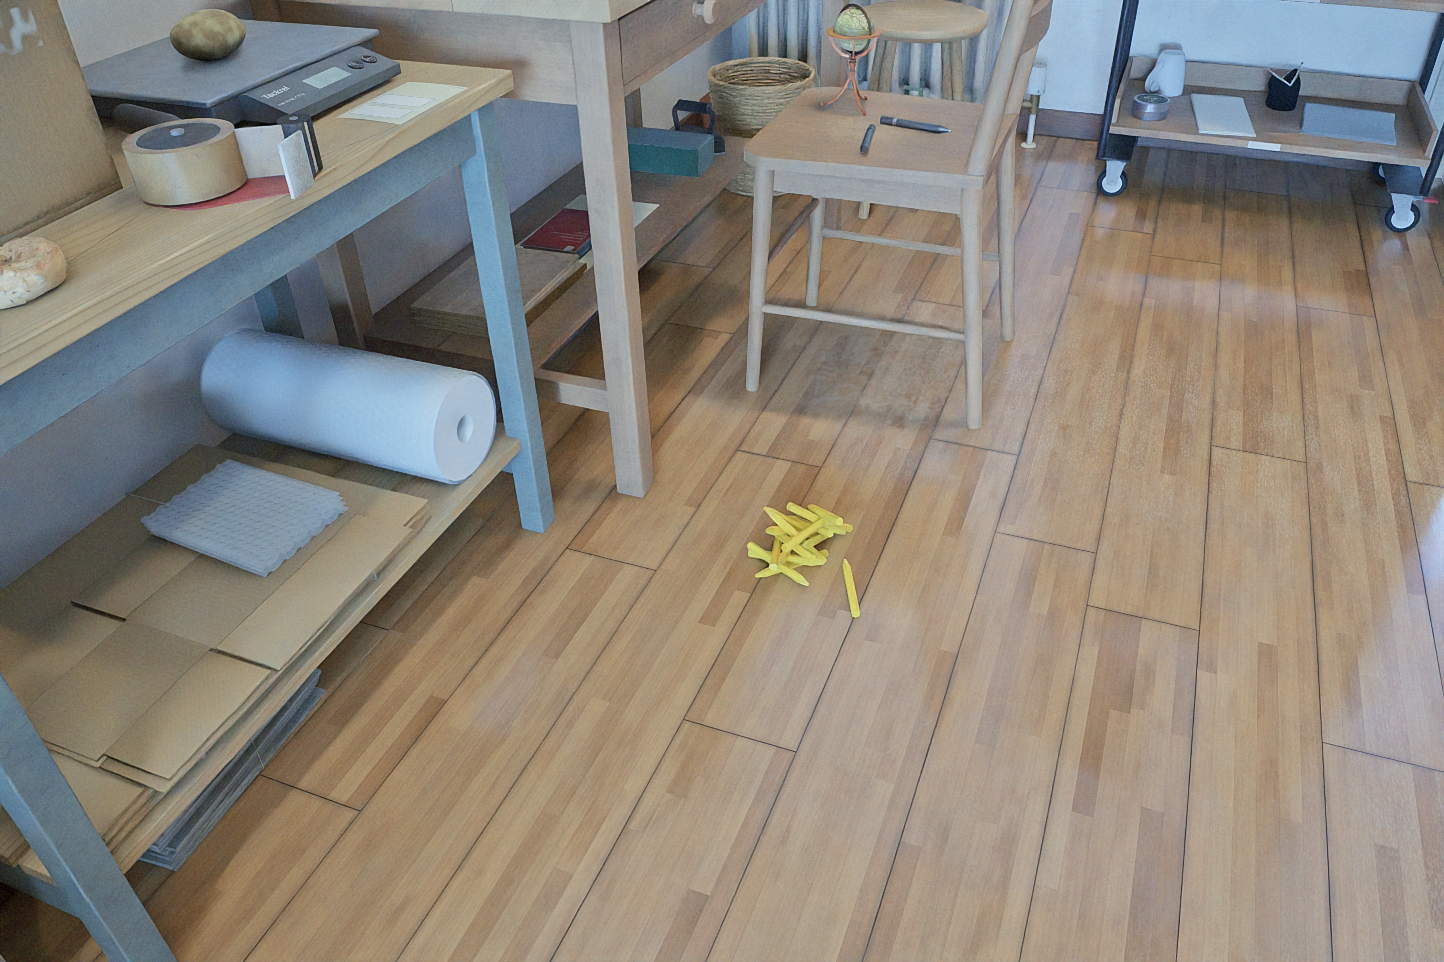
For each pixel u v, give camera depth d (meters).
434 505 1.487
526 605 1.583
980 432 1.914
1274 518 1.702
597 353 2.171
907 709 1.407
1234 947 1.130
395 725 1.404
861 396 2.019
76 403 0.891
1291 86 2.659
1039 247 2.523
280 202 1.020
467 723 1.405
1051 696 1.418
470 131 1.331
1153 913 1.165
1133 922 1.157
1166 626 1.516
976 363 1.851
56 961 1.146
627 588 1.607
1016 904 1.178
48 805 0.930
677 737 1.379
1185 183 2.822
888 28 2.416
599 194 1.482
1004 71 1.570
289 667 1.246
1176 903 1.174
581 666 1.482
